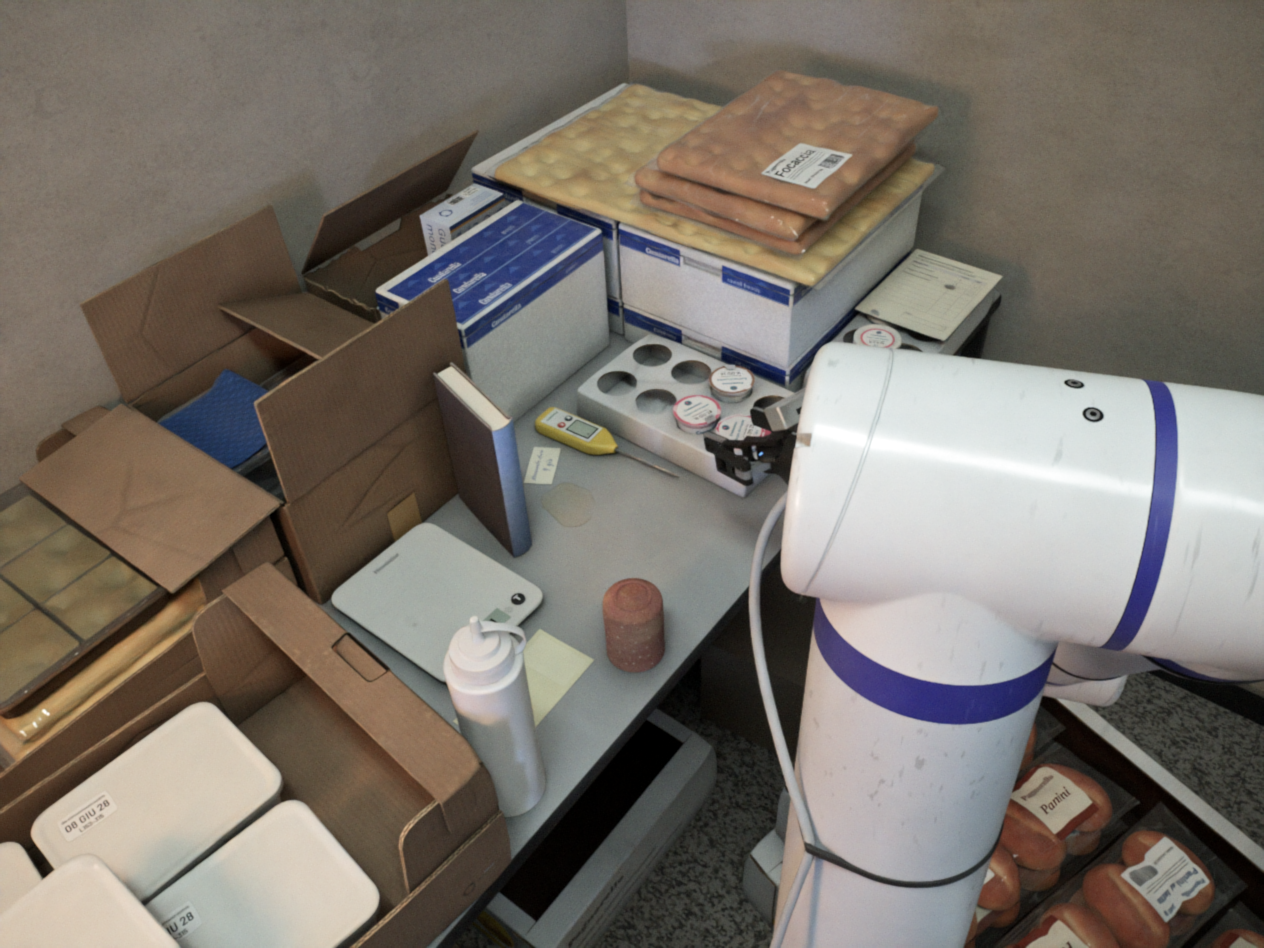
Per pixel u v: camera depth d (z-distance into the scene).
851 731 0.518
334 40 1.463
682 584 1.312
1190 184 1.514
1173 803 1.604
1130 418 0.425
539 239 1.530
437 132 1.685
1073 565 0.421
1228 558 0.404
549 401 1.589
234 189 1.427
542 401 1.590
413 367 1.269
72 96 1.209
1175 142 1.494
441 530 1.373
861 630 0.484
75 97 1.212
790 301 1.432
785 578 0.476
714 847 1.838
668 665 1.223
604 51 1.941
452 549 1.348
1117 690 0.946
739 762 1.959
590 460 1.488
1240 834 1.508
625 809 1.893
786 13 1.750
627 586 1.191
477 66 1.699
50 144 1.210
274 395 1.109
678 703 2.059
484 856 0.996
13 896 0.958
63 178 1.237
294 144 1.477
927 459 0.430
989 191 1.709
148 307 1.317
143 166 1.311
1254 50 1.372
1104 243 1.641
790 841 0.622
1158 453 0.415
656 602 1.174
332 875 0.960
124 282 1.280
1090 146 1.570
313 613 1.055
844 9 1.684
